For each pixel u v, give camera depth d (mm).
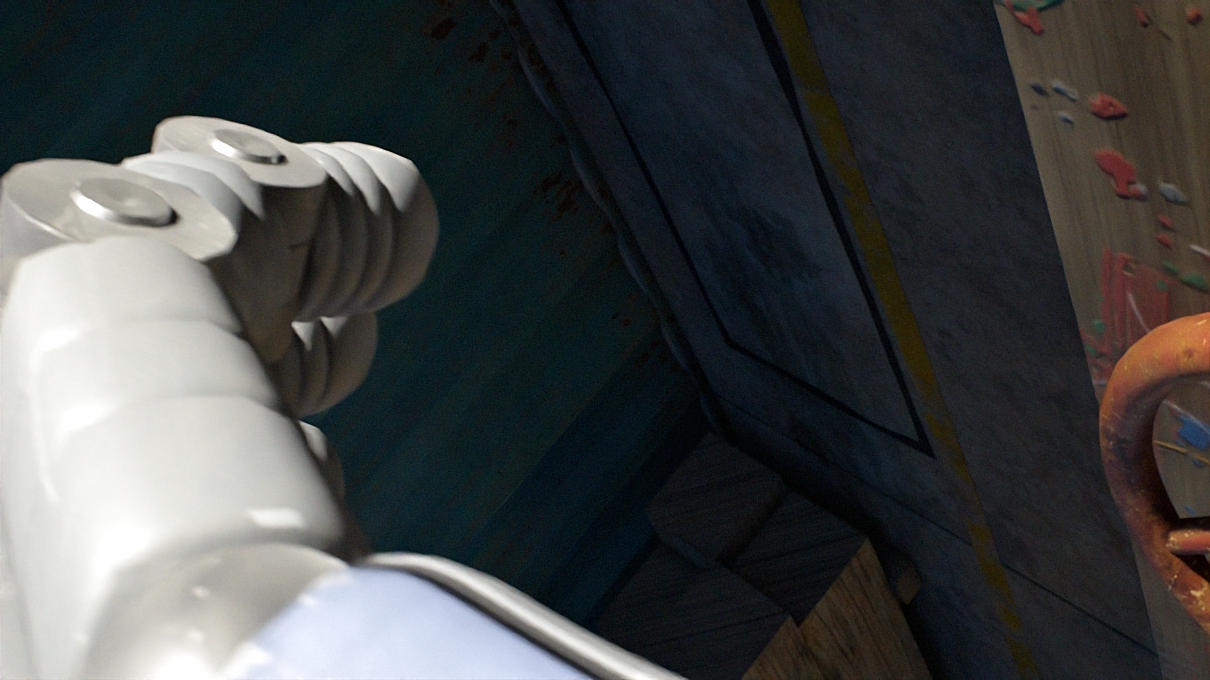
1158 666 2849
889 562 3571
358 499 3239
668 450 3895
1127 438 577
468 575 51
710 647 3357
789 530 3569
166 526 54
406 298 3156
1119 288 656
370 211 107
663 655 3404
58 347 65
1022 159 2031
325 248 102
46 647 57
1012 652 3445
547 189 3349
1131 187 598
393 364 3228
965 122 2078
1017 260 2227
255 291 90
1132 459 590
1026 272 2231
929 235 2386
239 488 56
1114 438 582
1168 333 516
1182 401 678
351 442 3219
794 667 3394
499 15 3085
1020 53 595
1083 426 2424
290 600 51
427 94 3029
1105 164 601
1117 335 684
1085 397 2352
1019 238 2179
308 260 102
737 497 3652
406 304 3161
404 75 3009
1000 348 2464
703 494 3709
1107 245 640
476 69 3087
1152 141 567
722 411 3912
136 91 2643
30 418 64
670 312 3668
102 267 71
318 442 147
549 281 3402
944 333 2587
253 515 55
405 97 3011
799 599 3426
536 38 3088
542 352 3500
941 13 1941
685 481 3764
